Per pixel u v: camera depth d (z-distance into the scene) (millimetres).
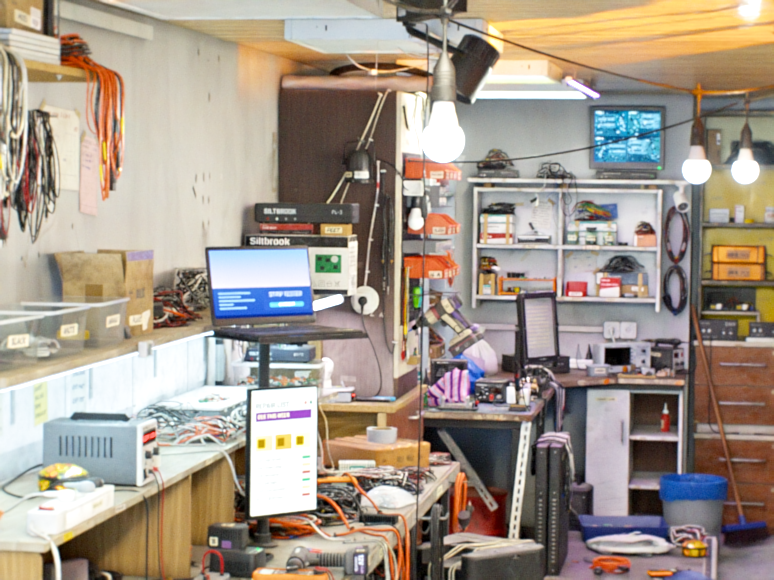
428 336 9336
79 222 5265
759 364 10198
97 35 5383
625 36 6348
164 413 5600
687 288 10207
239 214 7012
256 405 5381
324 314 7588
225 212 6813
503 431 10468
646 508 10318
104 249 5199
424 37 5180
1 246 4698
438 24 5768
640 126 10095
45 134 4978
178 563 5064
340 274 6970
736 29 6026
